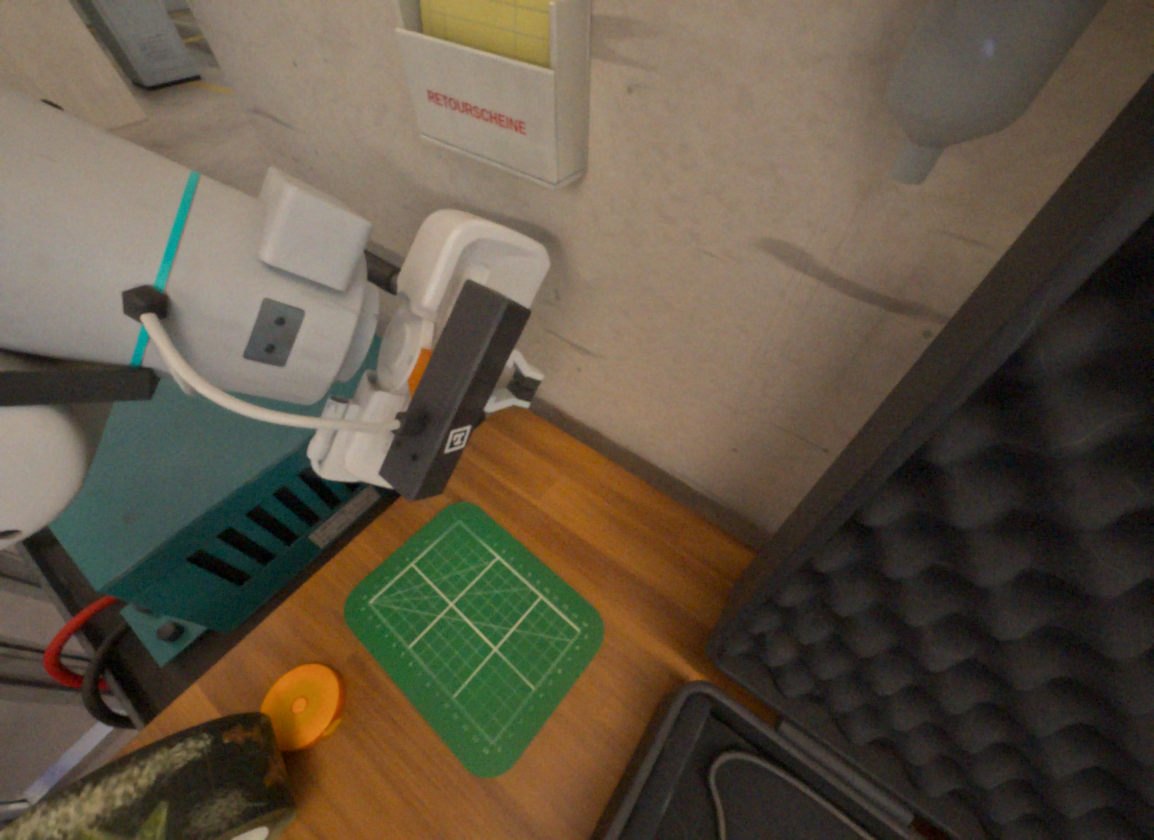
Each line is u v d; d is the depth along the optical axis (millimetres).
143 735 299
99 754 870
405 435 229
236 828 212
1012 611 154
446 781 290
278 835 265
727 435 370
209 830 206
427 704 313
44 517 192
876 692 205
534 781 291
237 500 385
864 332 247
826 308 250
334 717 302
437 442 237
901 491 158
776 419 327
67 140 160
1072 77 149
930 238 201
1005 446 139
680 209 263
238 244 190
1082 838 187
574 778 293
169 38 3171
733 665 265
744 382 322
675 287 303
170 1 4493
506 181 330
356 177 446
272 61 403
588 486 425
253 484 390
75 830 191
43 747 956
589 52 234
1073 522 123
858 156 197
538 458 442
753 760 267
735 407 343
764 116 208
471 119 268
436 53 252
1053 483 128
